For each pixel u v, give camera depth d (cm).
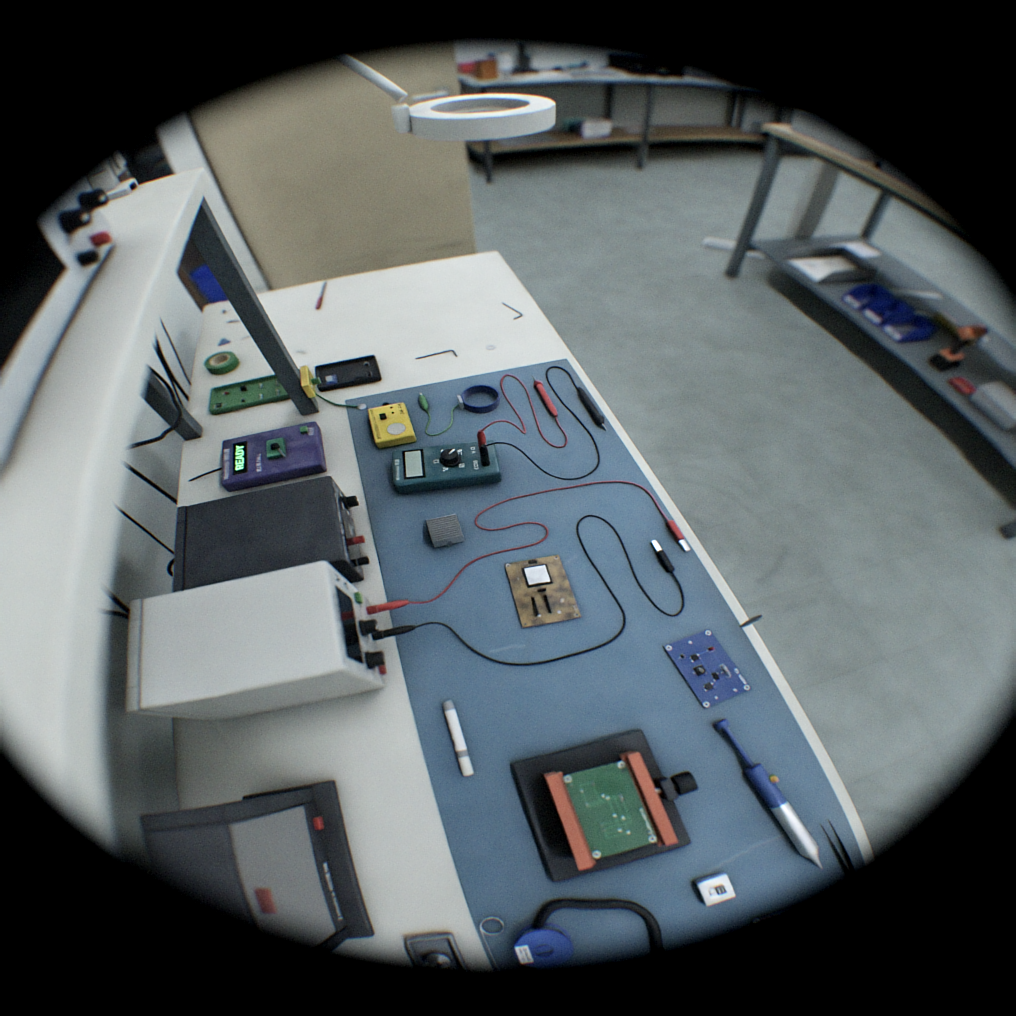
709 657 54.4
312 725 52.5
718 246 253.5
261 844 33.9
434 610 59.9
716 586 59.9
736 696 52.0
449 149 174.1
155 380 68.7
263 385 86.5
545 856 42.8
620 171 331.2
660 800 45.3
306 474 72.6
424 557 64.3
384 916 40.7
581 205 293.4
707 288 229.7
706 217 279.3
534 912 40.5
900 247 259.4
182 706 41.3
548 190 310.9
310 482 61.9
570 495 69.1
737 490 158.4
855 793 103.8
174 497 83.9
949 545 141.8
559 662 55.4
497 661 55.6
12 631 15.5
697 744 49.3
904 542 143.6
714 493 158.2
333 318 98.4
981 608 128.7
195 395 86.6
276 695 45.0
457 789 47.9
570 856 42.7
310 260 202.5
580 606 59.3
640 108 340.1
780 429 173.3
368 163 171.2
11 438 20.4
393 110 41.5
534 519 67.0
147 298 28.9
